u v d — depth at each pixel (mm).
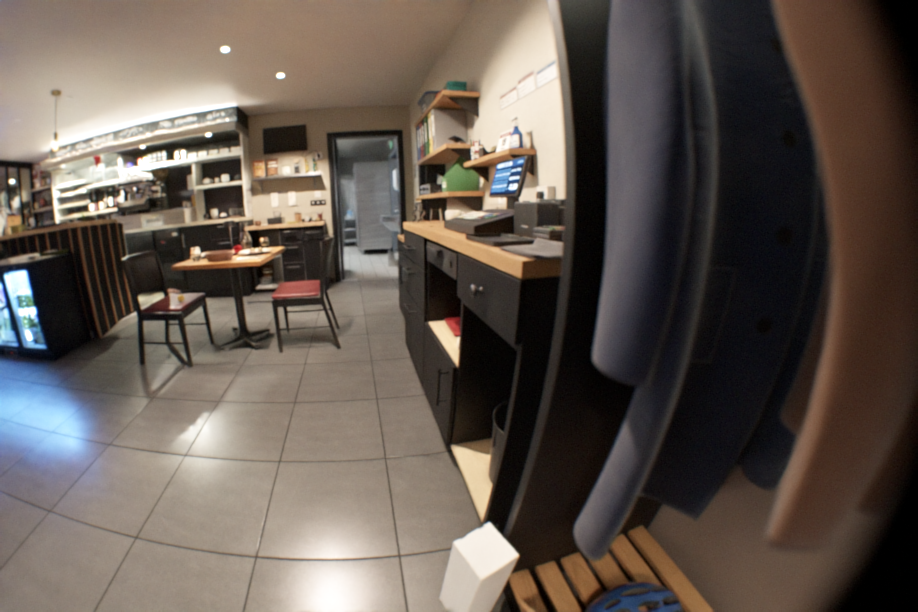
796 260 181
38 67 1511
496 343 1024
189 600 575
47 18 1090
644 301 242
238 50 2135
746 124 202
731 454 241
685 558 423
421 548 778
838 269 64
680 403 311
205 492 1003
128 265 1950
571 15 320
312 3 1635
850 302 57
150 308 1972
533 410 650
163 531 797
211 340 2435
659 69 195
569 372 433
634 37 220
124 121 3198
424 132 2379
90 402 1510
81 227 2293
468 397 1067
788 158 171
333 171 4111
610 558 518
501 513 733
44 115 2320
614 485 283
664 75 190
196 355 2236
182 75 2383
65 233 2264
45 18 1082
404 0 1637
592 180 371
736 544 305
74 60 1620
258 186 4123
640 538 537
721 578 301
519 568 566
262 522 892
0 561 469
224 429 1404
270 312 3229
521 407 646
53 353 1958
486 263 748
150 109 3026
